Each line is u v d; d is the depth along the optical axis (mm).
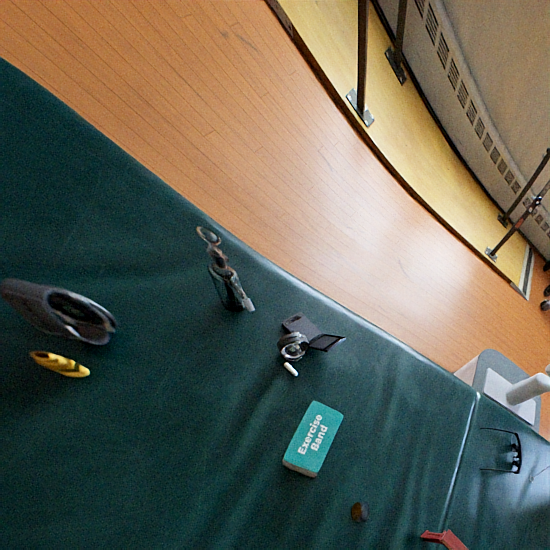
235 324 502
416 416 719
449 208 1804
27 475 347
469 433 809
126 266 437
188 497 413
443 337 1520
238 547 439
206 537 418
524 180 2100
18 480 344
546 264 2519
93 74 889
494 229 2119
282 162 1161
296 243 1115
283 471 511
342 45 1483
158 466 401
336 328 632
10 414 352
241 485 464
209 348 469
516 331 1970
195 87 1035
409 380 726
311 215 1187
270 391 521
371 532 589
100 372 391
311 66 1375
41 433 357
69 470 360
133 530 374
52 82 837
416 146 1724
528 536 870
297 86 1299
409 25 1733
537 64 1743
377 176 1498
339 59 1450
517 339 1951
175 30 1050
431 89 1856
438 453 735
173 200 491
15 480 343
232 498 451
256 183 1071
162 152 922
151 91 956
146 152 899
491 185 2156
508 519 834
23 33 839
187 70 1036
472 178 2098
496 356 1287
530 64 1748
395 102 1673
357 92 1419
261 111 1161
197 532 412
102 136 471
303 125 1270
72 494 357
